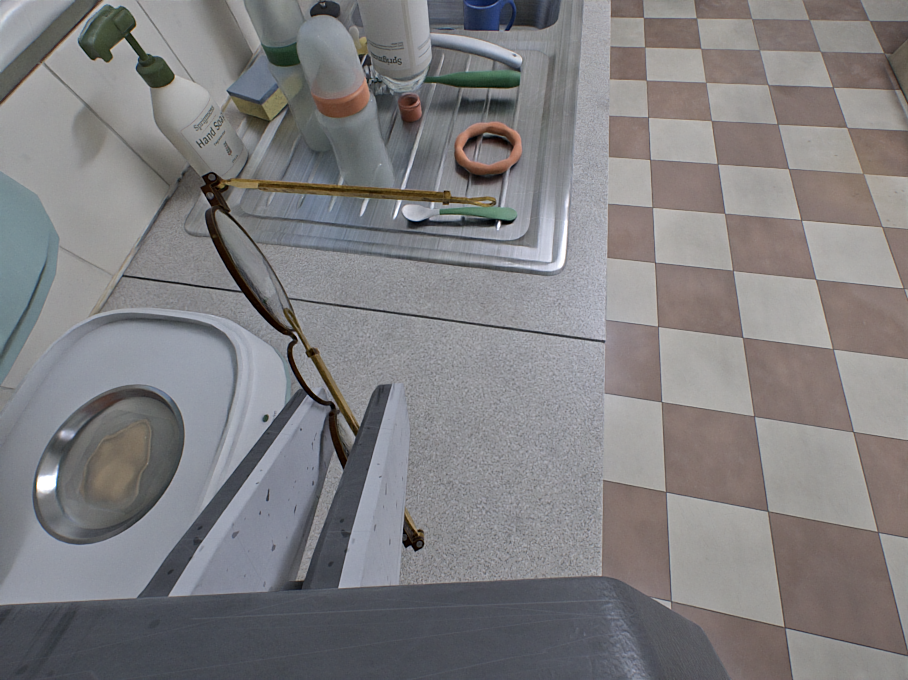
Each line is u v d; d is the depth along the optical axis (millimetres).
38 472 265
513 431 311
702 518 1043
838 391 1153
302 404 88
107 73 371
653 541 1029
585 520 280
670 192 1518
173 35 433
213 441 263
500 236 399
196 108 384
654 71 1830
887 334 1213
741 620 945
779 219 1425
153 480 267
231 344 292
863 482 1048
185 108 376
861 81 1691
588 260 374
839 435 1102
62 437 278
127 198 409
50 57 326
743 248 1385
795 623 935
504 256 381
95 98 364
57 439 275
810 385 1166
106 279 399
